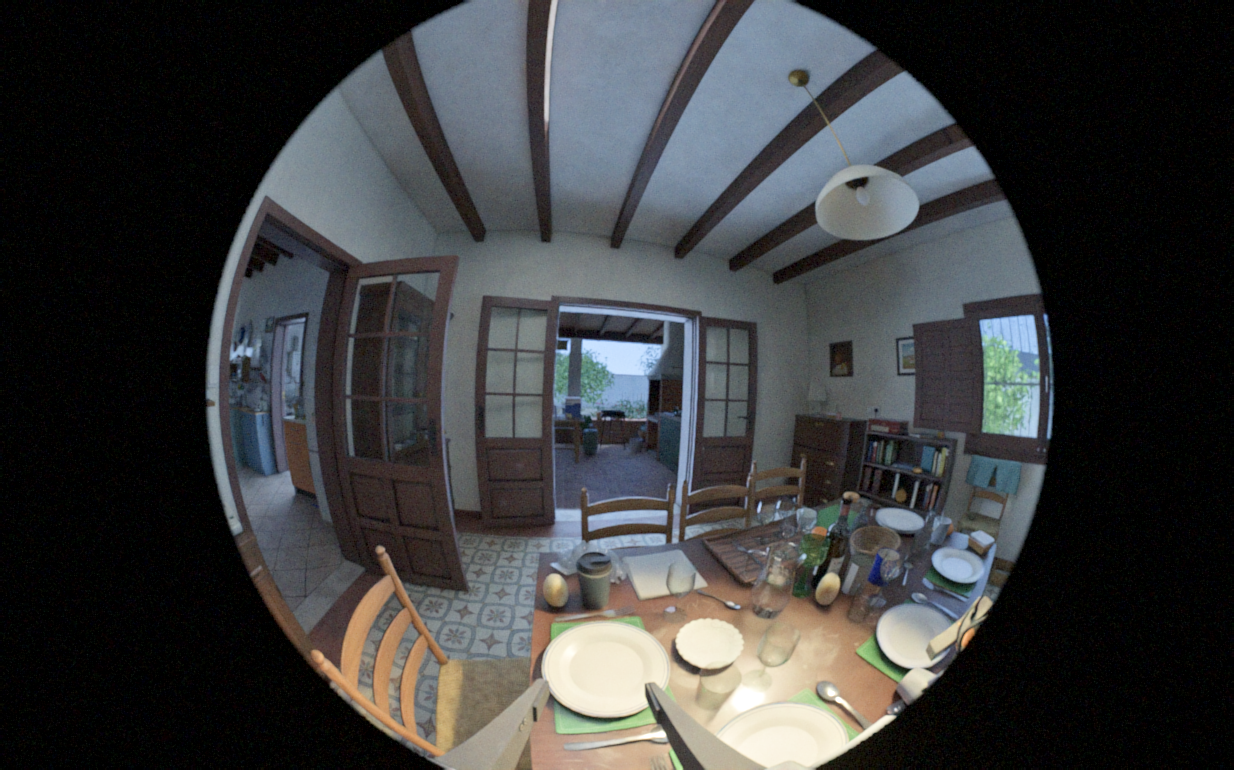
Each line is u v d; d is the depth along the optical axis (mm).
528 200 1746
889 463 1655
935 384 1332
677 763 117
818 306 2818
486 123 900
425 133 737
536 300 2151
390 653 237
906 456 1620
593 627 443
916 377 1521
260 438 1120
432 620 846
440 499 1146
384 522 1036
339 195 643
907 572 419
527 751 192
